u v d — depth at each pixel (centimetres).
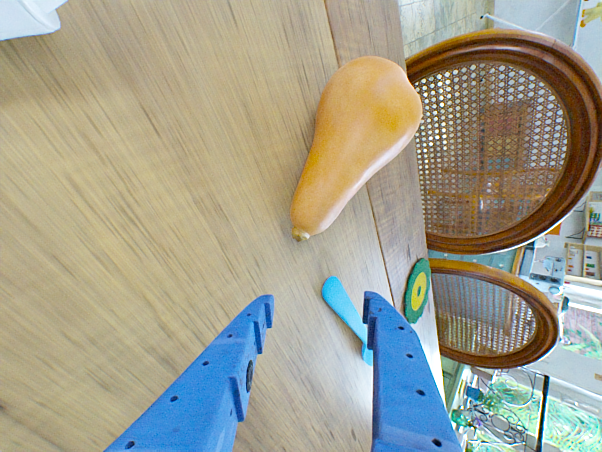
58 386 10.2
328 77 19.2
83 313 10.5
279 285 18.2
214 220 14.1
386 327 7.5
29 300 9.3
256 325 8.0
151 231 11.9
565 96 38.6
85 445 11.1
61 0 7.6
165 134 11.8
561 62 36.5
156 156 11.7
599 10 265.0
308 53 17.5
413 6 189.5
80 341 10.5
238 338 7.3
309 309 20.9
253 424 18.0
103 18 9.8
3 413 9.2
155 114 11.5
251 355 7.6
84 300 10.5
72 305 10.2
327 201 15.5
